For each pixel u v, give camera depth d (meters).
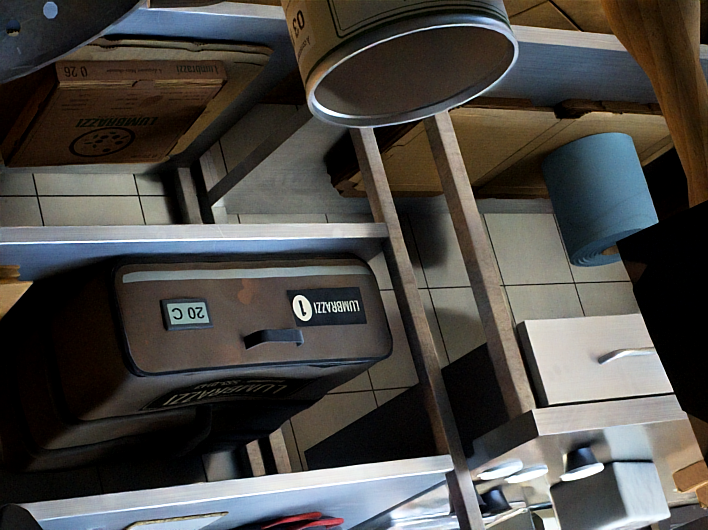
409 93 0.813
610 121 2.995
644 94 3.027
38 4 0.650
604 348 2.497
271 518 2.411
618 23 0.920
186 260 2.330
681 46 0.907
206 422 2.507
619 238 3.011
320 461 2.833
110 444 2.573
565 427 2.382
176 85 2.532
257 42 2.594
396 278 2.502
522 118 2.867
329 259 2.478
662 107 0.914
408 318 2.486
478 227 2.452
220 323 2.309
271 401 2.578
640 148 3.176
